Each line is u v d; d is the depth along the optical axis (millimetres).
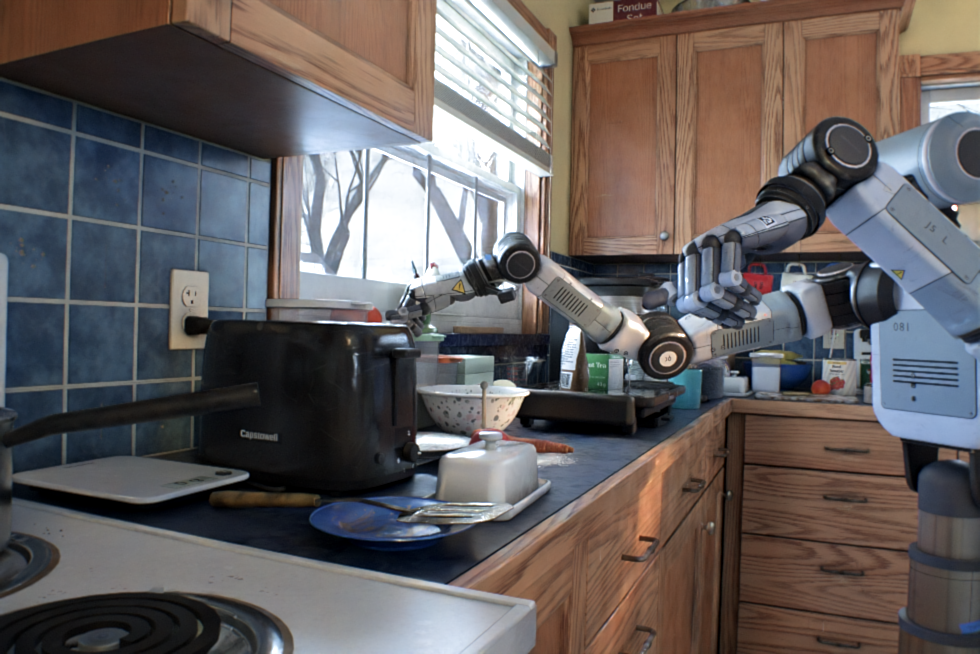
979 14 2432
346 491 814
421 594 519
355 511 692
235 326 876
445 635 449
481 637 439
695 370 1887
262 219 1209
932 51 2492
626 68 2625
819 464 2084
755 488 2155
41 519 673
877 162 685
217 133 1056
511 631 462
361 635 446
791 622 2106
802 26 2374
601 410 1329
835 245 2329
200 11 671
